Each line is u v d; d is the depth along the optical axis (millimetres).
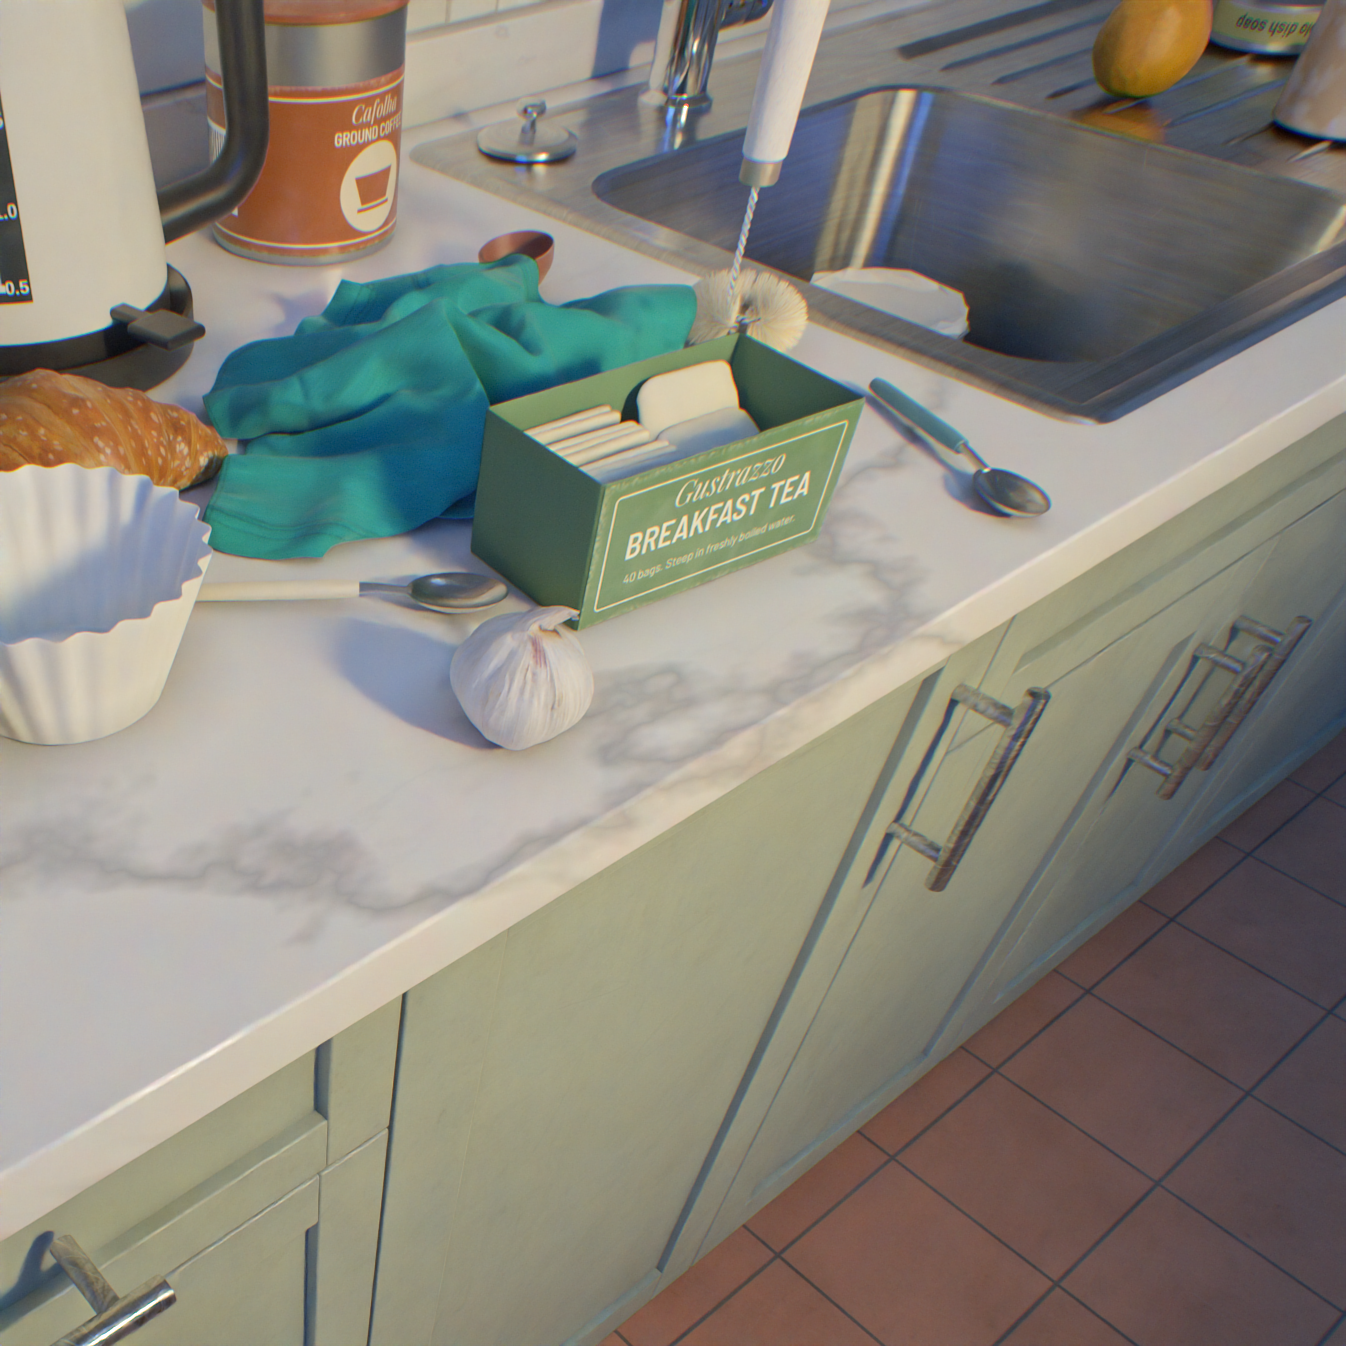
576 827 441
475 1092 610
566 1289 995
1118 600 770
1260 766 1521
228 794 453
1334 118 877
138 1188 483
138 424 552
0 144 554
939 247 1005
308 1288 651
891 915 878
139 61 780
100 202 588
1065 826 1065
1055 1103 1482
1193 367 656
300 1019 399
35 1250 464
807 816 681
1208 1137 1451
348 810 447
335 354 579
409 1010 514
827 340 686
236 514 553
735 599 530
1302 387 649
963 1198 1401
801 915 780
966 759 765
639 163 858
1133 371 656
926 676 641
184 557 472
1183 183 871
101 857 432
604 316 625
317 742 471
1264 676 967
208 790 454
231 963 402
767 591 533
